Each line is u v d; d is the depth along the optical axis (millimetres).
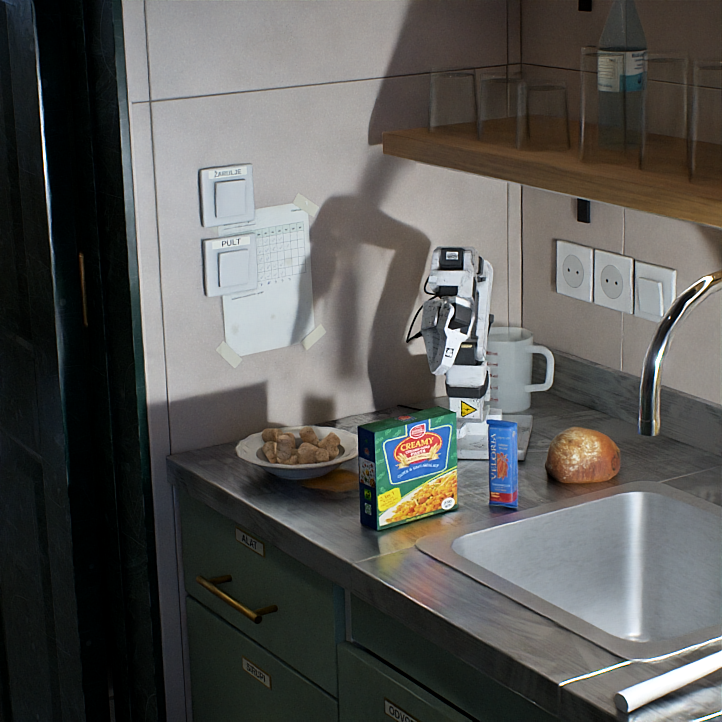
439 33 2649
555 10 2649
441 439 2266
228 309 2556
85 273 2587
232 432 2607
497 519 2257
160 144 2446
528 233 2798
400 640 2137
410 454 2240
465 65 2686
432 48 2648
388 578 2089
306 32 2528
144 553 2574
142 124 2425
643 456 2486
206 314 2541
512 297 2830
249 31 2480
